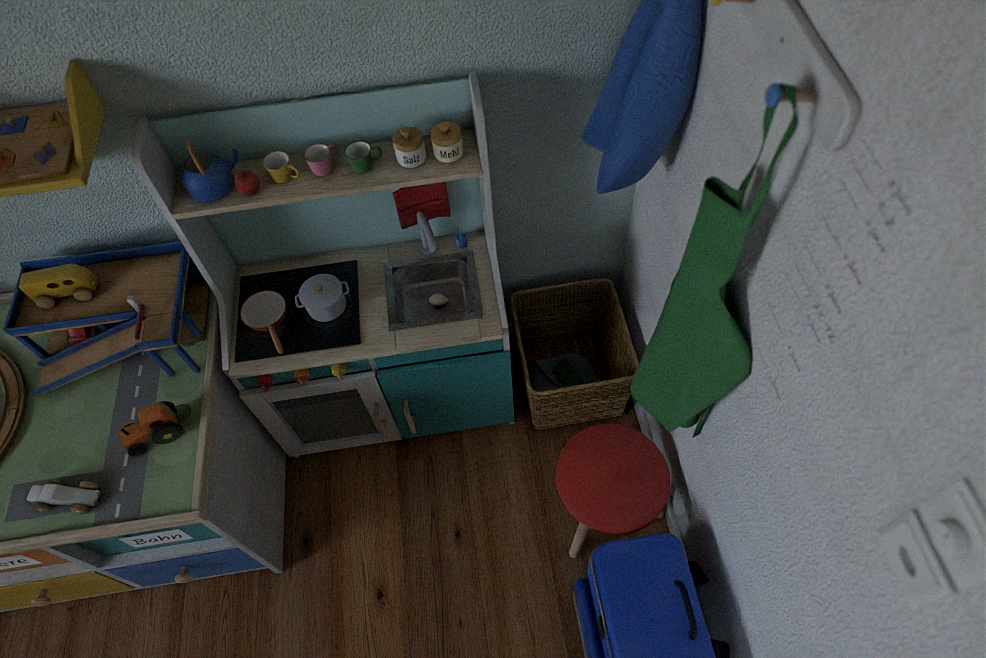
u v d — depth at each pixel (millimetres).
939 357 660
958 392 641
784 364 994
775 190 942
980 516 629
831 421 884
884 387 757
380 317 1540
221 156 1361
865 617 874
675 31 1079
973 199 587
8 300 1617
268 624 1701
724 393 1201
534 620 1675
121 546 1500
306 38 1200
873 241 737
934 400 677
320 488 1883
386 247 1649
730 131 1060
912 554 732
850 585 900
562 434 1933
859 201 751
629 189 1655
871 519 824
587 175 1593
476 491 1857
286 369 1491
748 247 1057
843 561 908
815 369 905
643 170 1286
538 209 1668
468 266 1602
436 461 1909
